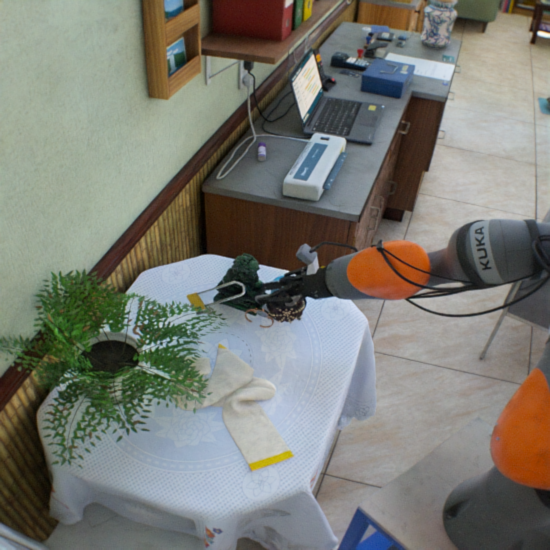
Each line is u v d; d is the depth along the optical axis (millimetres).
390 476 1929
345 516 1817
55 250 1235
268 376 1365
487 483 1091
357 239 1943
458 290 1152
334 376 1366
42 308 1247
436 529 1190
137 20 1250
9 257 1089
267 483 1159
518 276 1090
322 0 1892
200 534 1234
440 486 1270
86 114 1191
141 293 1547
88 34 1100
